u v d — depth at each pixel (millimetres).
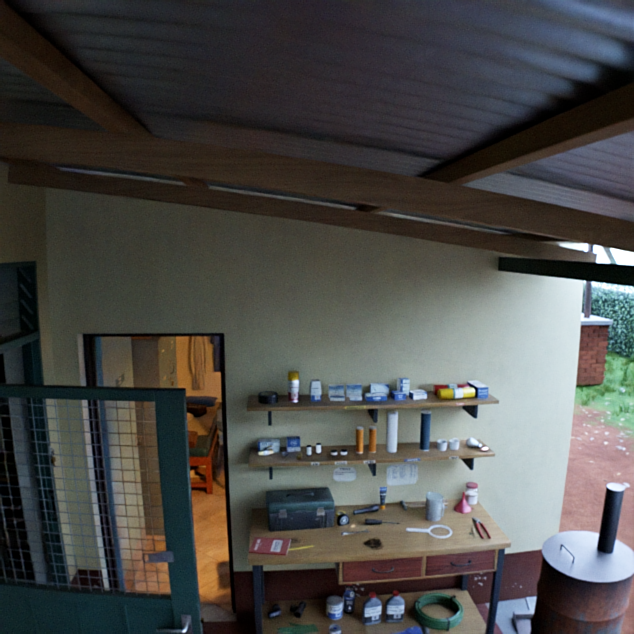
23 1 655
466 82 804
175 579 1989
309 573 3423
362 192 1402
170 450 1917
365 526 3100
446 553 2839
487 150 1131
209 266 3104
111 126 1244
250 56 835
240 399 3223
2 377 4817
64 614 2021
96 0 658
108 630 2034
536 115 899
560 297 3341
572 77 681
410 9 575
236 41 765
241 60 844
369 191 1404
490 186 1684
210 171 1357
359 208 2924
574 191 1544
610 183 1321
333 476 3345
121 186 2545
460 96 880
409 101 951
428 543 2895
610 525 2656
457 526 3077
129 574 3689
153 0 626
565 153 1136
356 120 1162
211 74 925
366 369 3275
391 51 720
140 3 664
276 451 3192
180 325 3131
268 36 717
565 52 607
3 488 3627
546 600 2684
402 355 3286
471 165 1231
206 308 3133
